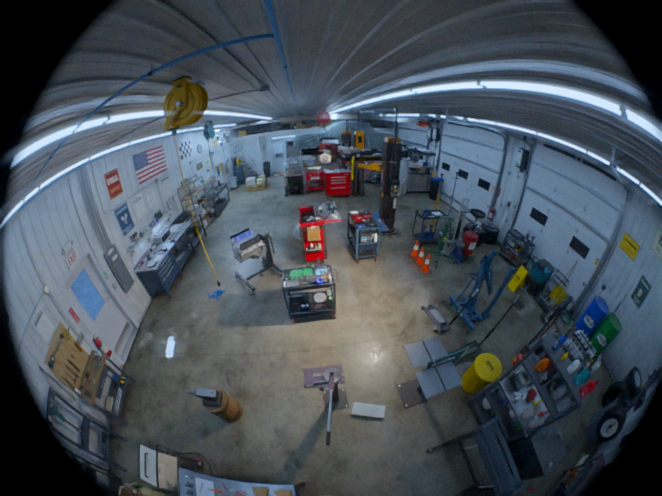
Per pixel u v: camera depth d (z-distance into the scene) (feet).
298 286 10.480
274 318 12.156
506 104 5.356
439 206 26.889
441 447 5.770
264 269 15.246
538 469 1.919
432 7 1.158
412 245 18.775
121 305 8.714
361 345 10.713
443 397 7.849
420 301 13.217
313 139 28.608
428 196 30.090
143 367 7.731
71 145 1.778
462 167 23.154
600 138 2.268
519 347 9.259
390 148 15.873
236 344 10.408
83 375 3.352
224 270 15.847
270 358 9.898
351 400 8.168
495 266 15.970
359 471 5.304
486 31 1.279
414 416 7.275
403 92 7.383
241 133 35.274
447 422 6.742
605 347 5.150
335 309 11.746
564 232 10.847
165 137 13.931
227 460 5.042
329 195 28.010
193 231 18.825
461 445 5.181
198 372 8.547
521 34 0.895
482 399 6.917
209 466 4.470
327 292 12.503
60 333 2.678
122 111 2.555
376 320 12.102
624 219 4.672
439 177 27.907
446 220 14.467
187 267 16.051
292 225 22.073
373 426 7.062
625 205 4.243
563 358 3.237
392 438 6.508
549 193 11.827
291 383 8.814
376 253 16.815
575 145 5.653
